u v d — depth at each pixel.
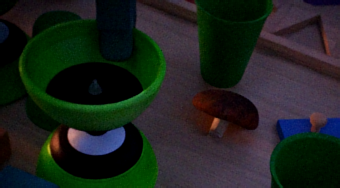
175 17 0.760
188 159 0.594
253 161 0.602
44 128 0.597
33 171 0.560
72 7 0.749
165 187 0.565
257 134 0.629
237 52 0.625
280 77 0.700
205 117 0.638
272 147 0.619
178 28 0.744
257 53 0.727
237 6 0.658
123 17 0.484
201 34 0.626
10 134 0.589
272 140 0.626
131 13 0.488
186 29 0.745
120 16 0.483
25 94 0.626
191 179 0.576
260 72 0.702
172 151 0.599
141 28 0.736
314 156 0.500
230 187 0.575
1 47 0.602
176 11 0.756
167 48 0.714
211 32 0.608
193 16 0.749
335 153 0.492
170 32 0.737
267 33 0.728
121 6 0.480
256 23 0.598
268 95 0.675
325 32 0.744
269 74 0.702
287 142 0.480
